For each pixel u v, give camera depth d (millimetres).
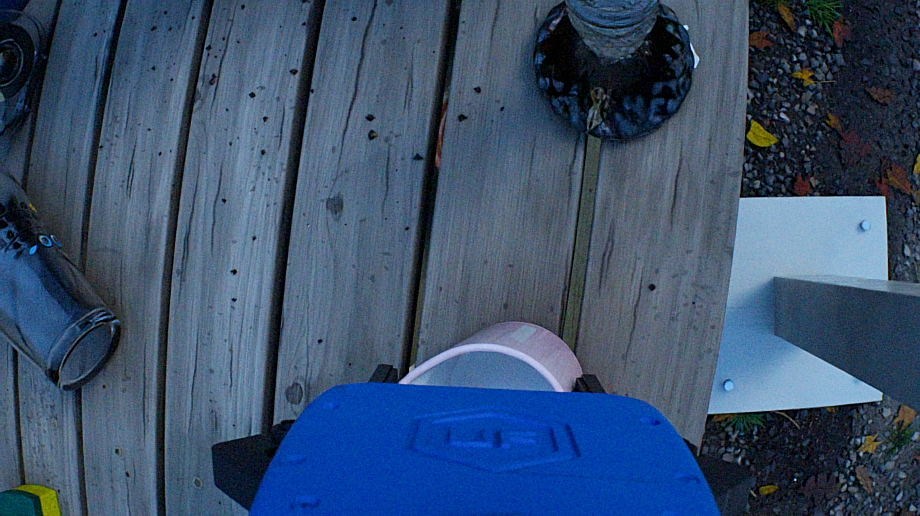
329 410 159
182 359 350
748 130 1019
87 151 369
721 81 281
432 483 116
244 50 339
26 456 392
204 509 350
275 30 335
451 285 313
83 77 371
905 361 465
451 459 129
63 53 377
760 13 1001
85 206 372
